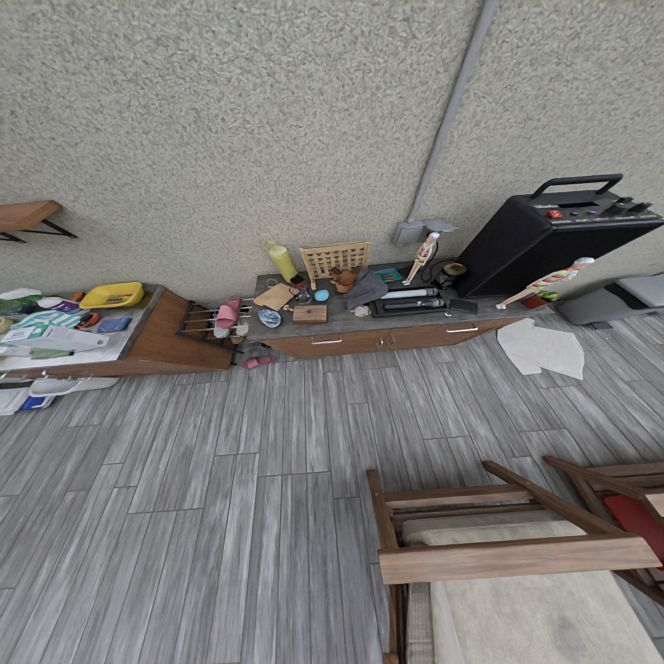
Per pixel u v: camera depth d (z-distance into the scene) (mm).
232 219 598
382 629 747
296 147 433
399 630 429
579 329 1421
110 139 395
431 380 1278
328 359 1413
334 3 274
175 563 882
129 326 761
